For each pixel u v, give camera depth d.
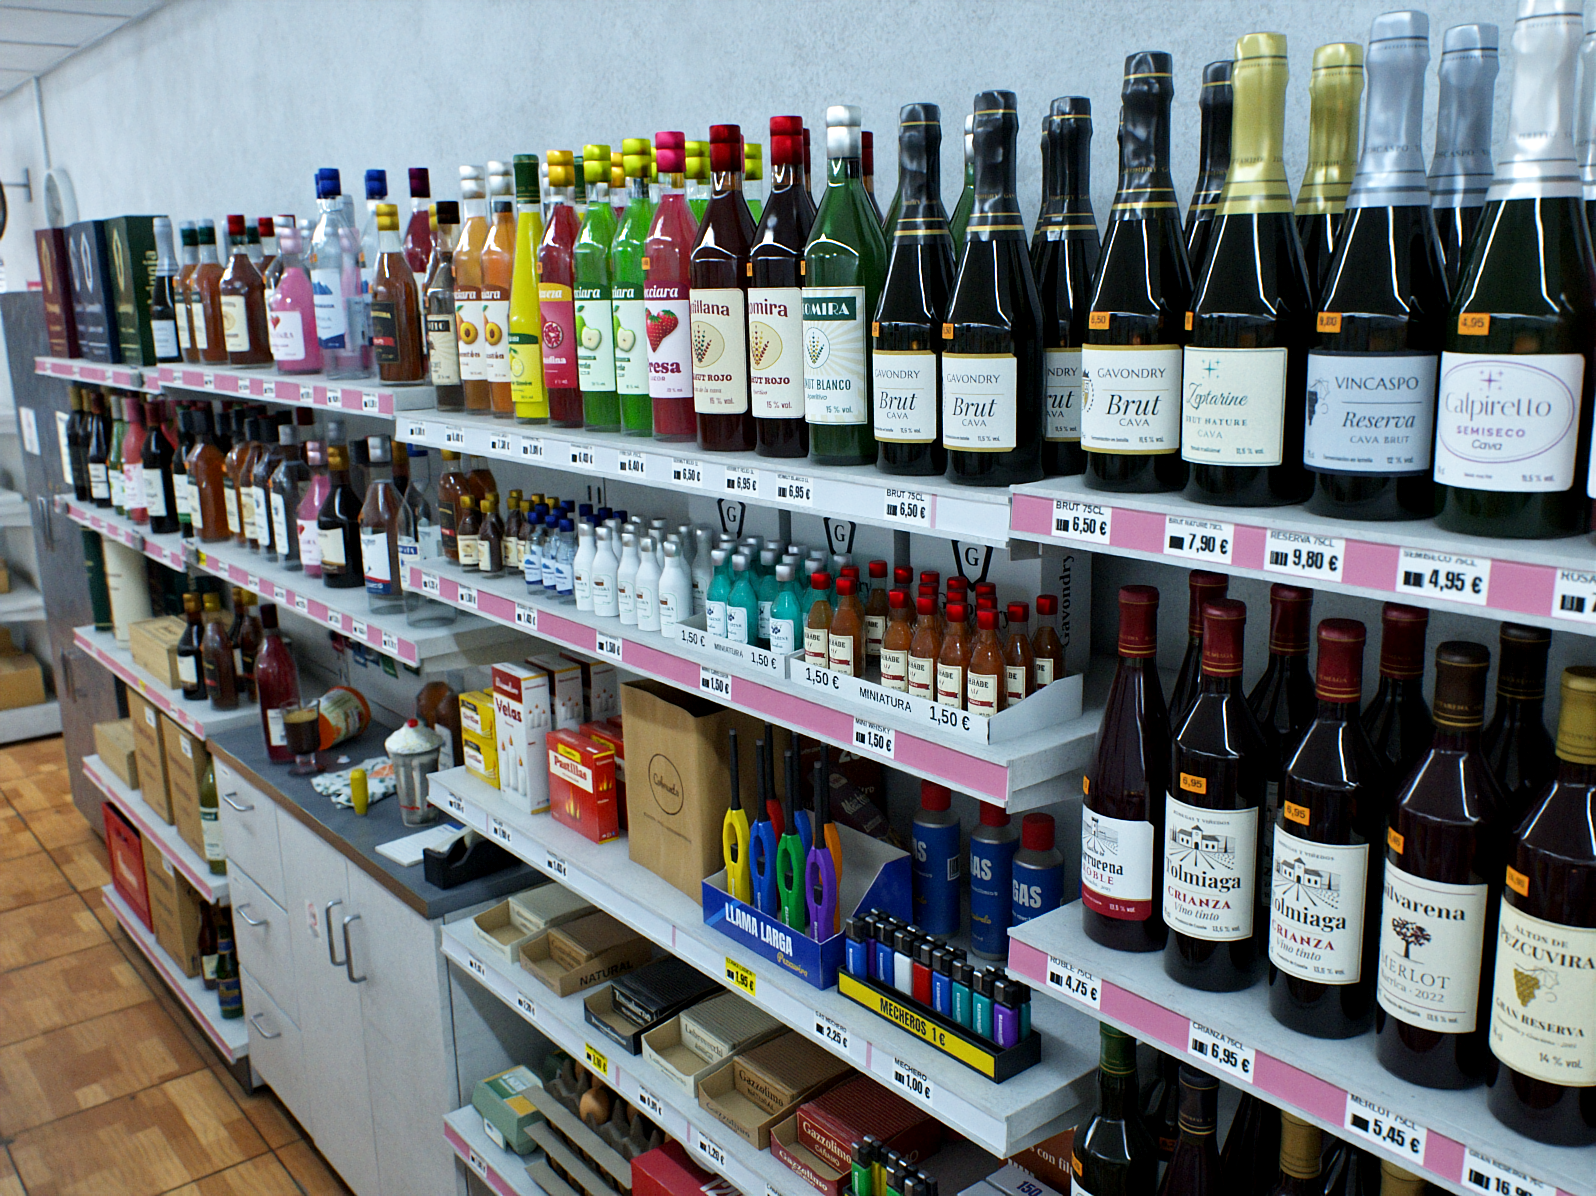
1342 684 0.989
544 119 2.369
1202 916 1.084
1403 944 0.954
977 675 1.226
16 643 6.709
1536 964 0.880
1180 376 1.053
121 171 4.369
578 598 1.755
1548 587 0.815
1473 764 0.926
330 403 2.237
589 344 1.668
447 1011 2.299
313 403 2.294
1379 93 0.900
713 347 1.453
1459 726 0.924
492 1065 2.366
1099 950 1.170
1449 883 0.926
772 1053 1.745
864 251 1.298
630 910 1.734
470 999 2.320
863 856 1.601
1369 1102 0.963
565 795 1.933
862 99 1.768
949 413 1.198
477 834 2.336
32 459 4.638
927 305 1.231
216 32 3.524
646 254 1.536
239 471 2.884
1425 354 0.905
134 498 3.407
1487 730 0.998
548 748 1.951
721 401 1.463
